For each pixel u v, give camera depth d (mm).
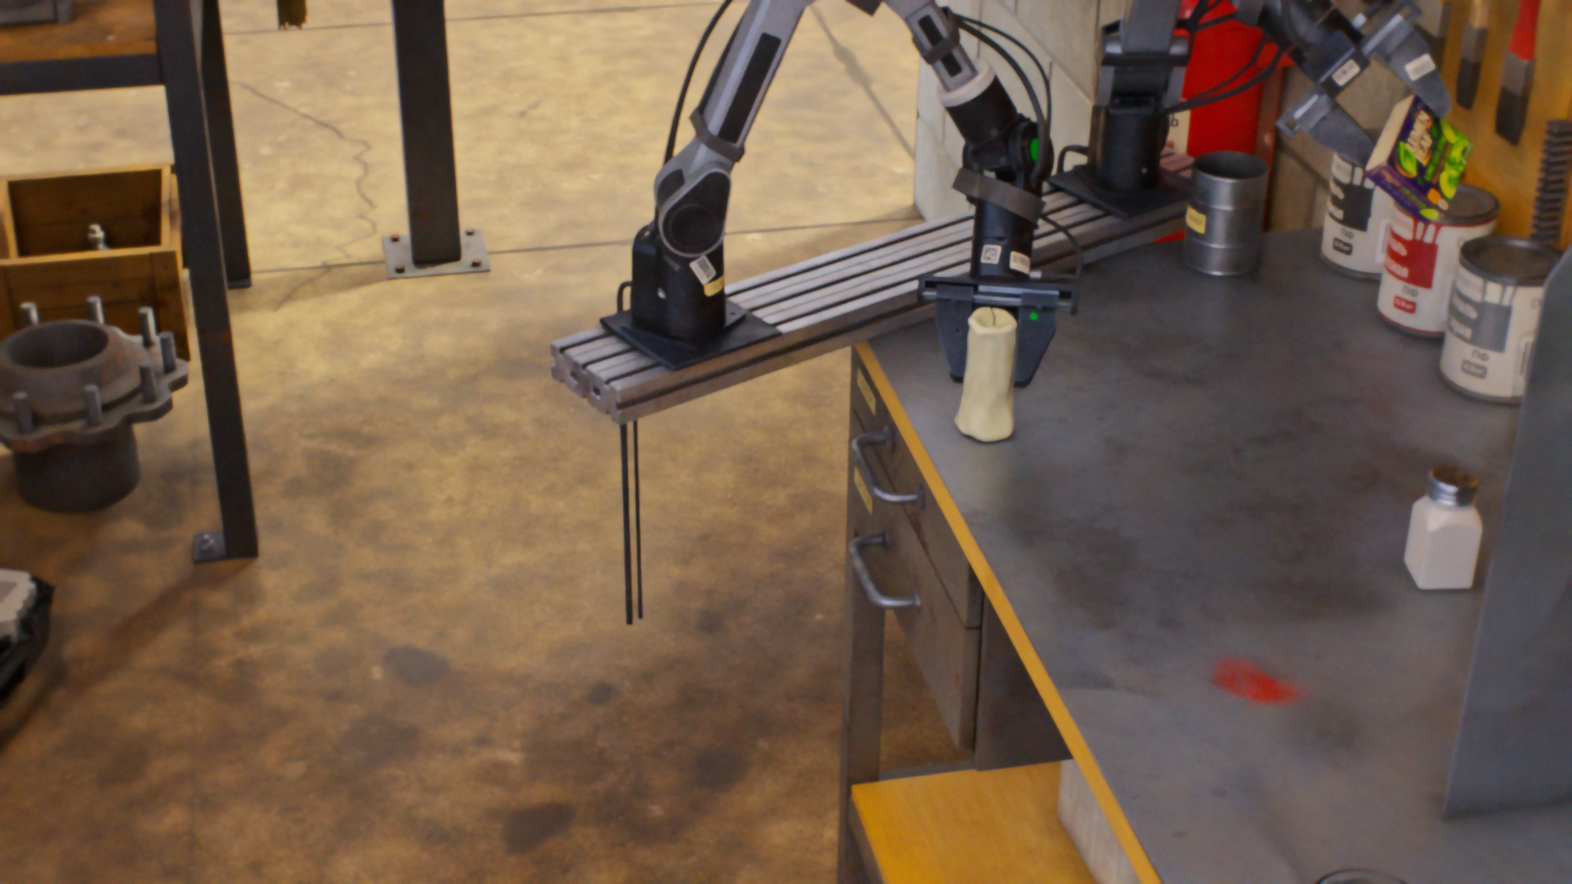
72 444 3559
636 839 2916
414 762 3054
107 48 3073
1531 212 2244
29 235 4300
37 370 3501
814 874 2858
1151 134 2439
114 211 4316
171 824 2937
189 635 3315
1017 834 2618
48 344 3647
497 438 3835
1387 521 1962
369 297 4310
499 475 3727
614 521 3602
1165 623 1822
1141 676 1758
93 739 3094
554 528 3583
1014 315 2168
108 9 3193
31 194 4263
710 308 2146
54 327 3641
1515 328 2112
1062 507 1980
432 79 4254
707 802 2983
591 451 3798
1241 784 1640
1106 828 2484
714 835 2924
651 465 3758
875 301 2245
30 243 4308
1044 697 1782
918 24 2042
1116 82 2411
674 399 2130
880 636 2603
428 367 4061
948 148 4404
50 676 3222
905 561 2254
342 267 4427
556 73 5381
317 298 4305
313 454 3783
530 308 4273
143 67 3097
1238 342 2261
